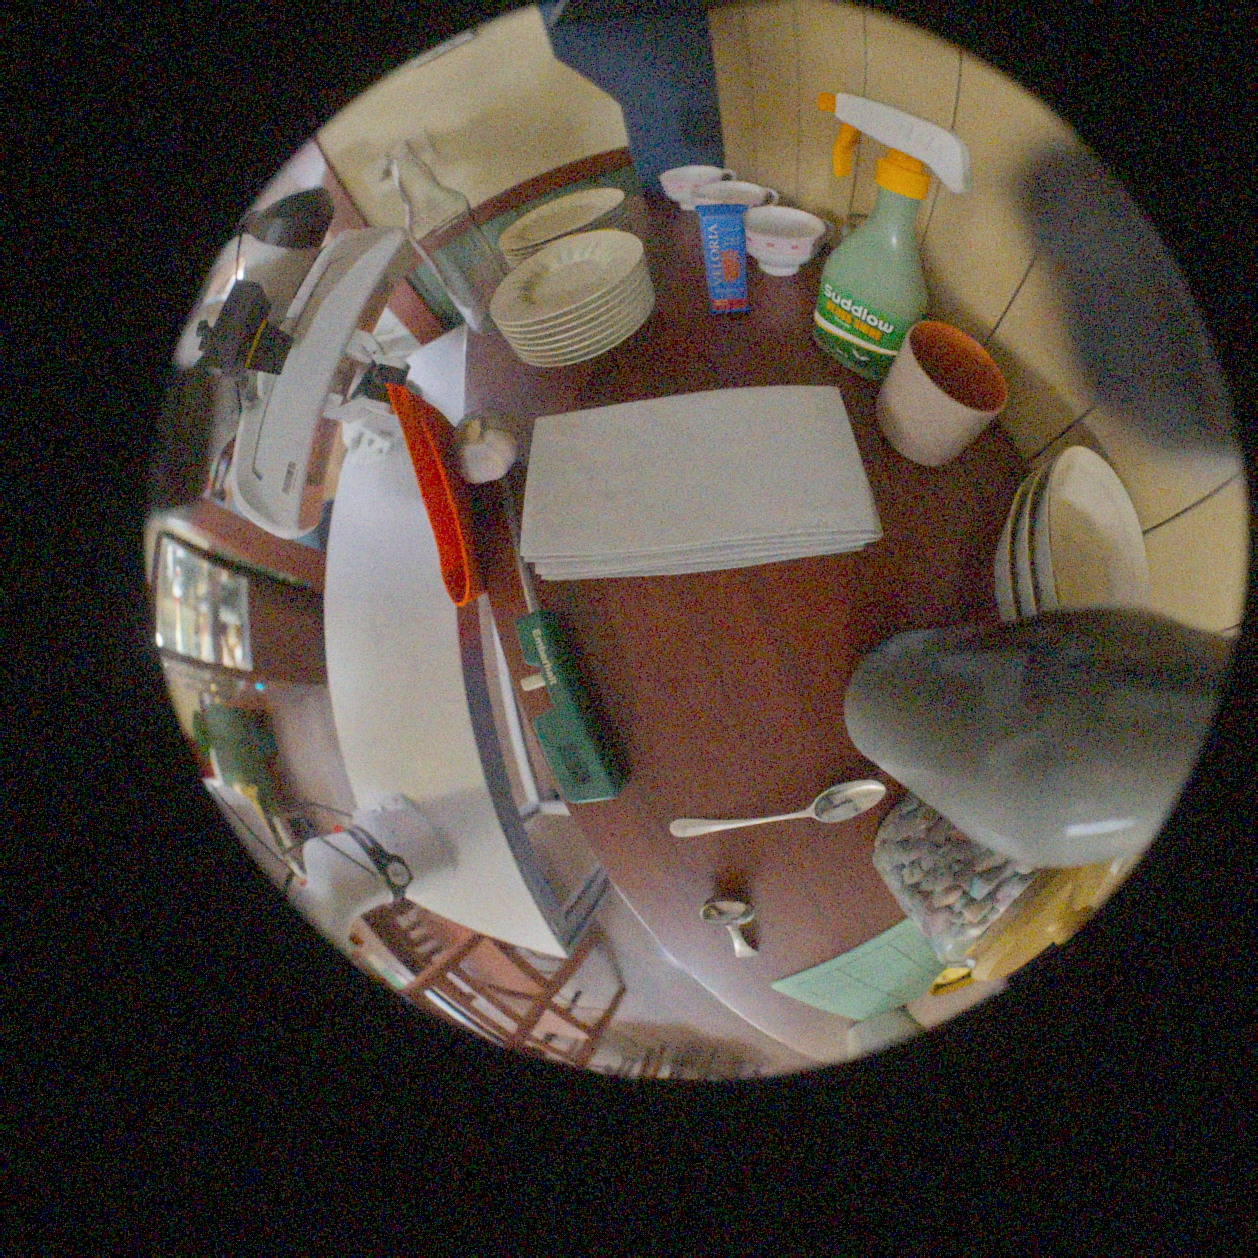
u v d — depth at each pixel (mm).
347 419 129
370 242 94
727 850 172
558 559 200
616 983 580
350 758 316
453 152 285
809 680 203
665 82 192
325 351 101
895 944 108
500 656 981
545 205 327
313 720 1064
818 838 168
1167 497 73
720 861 169
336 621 393
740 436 207
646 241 356
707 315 297
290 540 1000
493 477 212
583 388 284
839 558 223
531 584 222
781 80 143
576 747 181
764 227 296
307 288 77
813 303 293
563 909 315
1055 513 155
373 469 472
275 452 93
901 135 75
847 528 185
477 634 410
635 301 254
